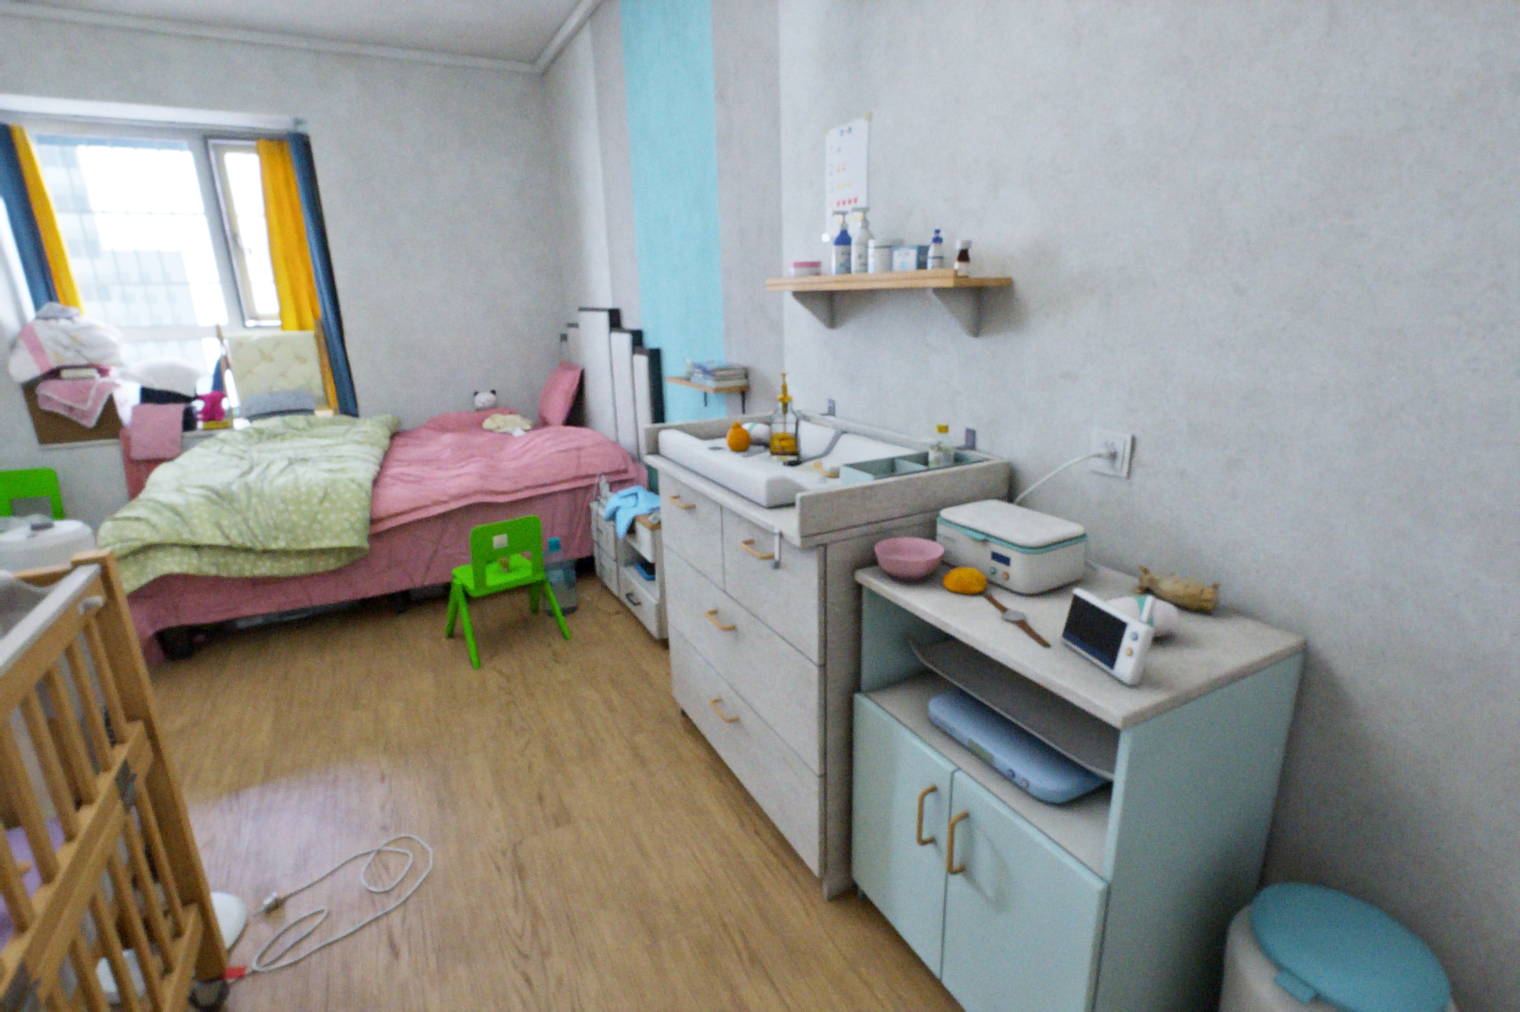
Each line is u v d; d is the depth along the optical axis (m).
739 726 1.913
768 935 1.576
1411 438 0.994
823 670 1.496
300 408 4.390
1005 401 1.625
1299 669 1.139
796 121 2.184
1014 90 1.480
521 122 4.605
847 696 1.541
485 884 1.731
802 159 2.186
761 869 1.757
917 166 1.759
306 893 1.716
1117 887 1.028
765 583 1.645
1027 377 1.560
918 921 1.428
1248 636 1.137
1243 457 1.193
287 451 3.506
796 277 2.006
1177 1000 1.209
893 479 1.467
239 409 4.240
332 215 4.255
